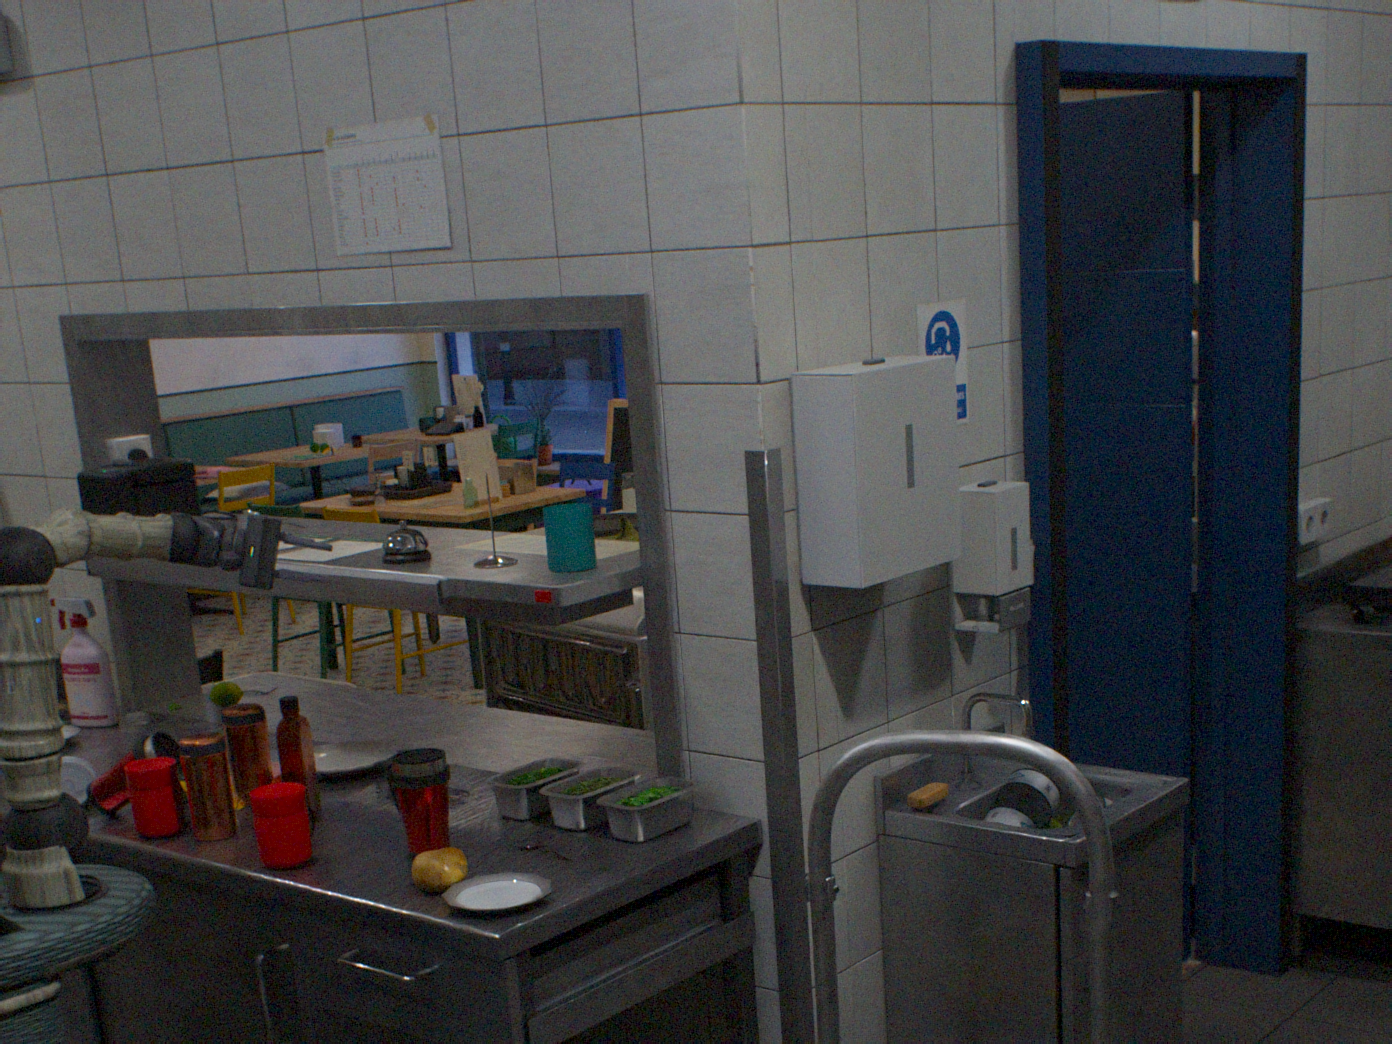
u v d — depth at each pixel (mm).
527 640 5090
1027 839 3120
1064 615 3611
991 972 3238
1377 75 4530
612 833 3081
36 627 2730
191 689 4298
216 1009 3281
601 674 4875
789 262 2924
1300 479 4501
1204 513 4471
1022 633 3610
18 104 3892
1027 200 3388
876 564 2985
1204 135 4231
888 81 3056
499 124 3098
